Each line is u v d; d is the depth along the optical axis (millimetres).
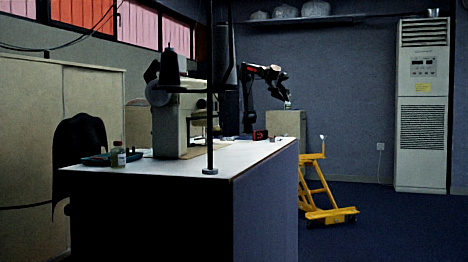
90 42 3018
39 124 2281
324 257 2575
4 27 2284
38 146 2276
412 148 4370
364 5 4771
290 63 5135
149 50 3872
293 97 5146
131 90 3574
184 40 4876
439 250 2694
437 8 4301
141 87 3739
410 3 4628
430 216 3487
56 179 2026
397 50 4494
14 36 2351
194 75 2122
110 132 2973
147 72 2047
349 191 4452
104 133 2342
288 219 1976
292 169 2079
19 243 2158
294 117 4604
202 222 1092
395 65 4781
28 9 2568
